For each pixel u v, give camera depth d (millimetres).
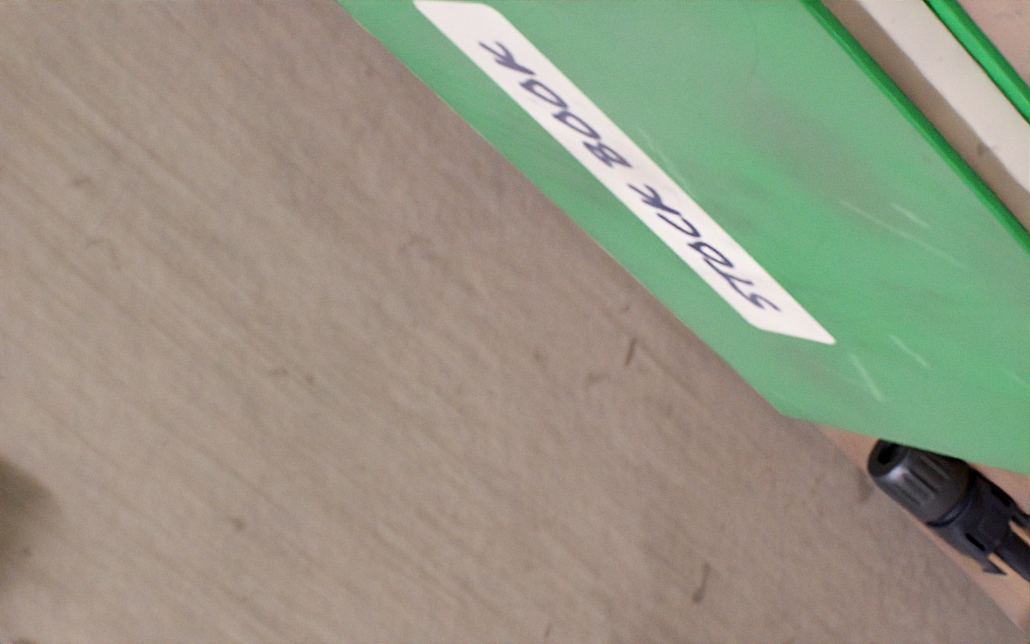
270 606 608
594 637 675
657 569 685
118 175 562
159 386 579
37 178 550
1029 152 443
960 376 520
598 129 509
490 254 632
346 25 593
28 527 563
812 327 545
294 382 602
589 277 653
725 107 461
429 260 620
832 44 410
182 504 588
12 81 542
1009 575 720
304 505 609
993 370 506
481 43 502
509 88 516
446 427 632
